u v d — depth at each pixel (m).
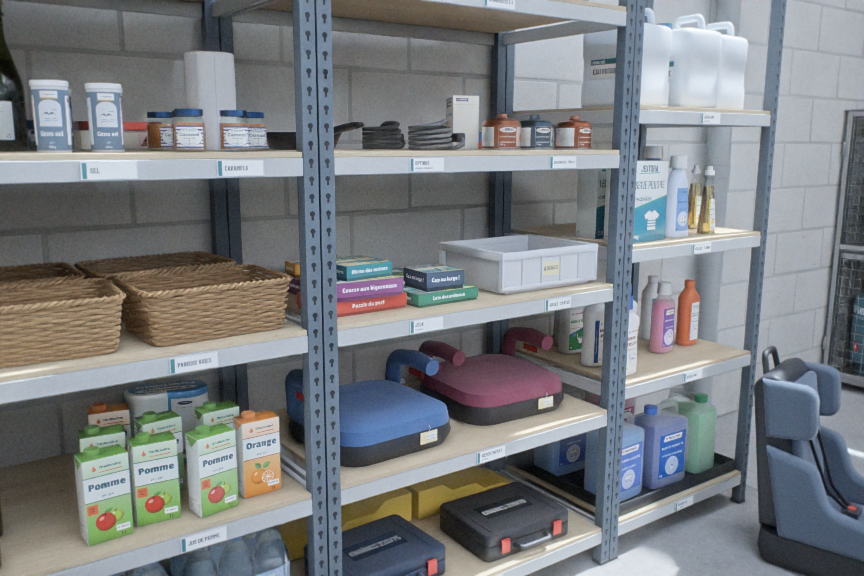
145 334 1.639
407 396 2.218
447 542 2.414
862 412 3.966
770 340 4.072
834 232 4.281
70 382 1.490
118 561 1.598
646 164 2.436
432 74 2.598
